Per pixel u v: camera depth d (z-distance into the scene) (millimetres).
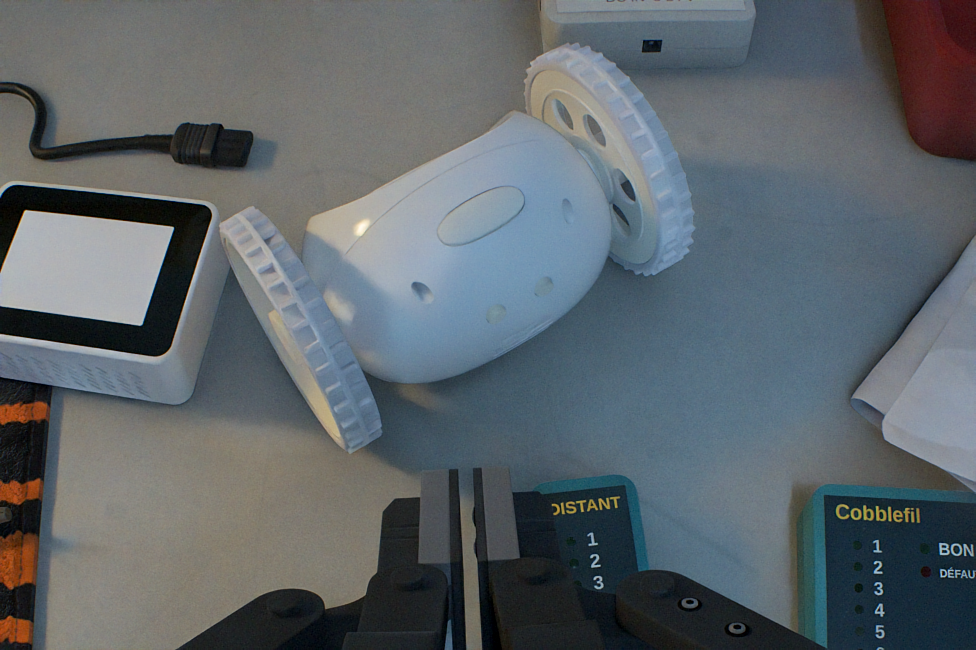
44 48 497
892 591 372
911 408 396
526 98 424
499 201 360
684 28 456
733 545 407
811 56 484
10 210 415
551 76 395
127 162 470
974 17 491
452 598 189
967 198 457
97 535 413
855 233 451
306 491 417
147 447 424
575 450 421
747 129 469
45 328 398
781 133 469
